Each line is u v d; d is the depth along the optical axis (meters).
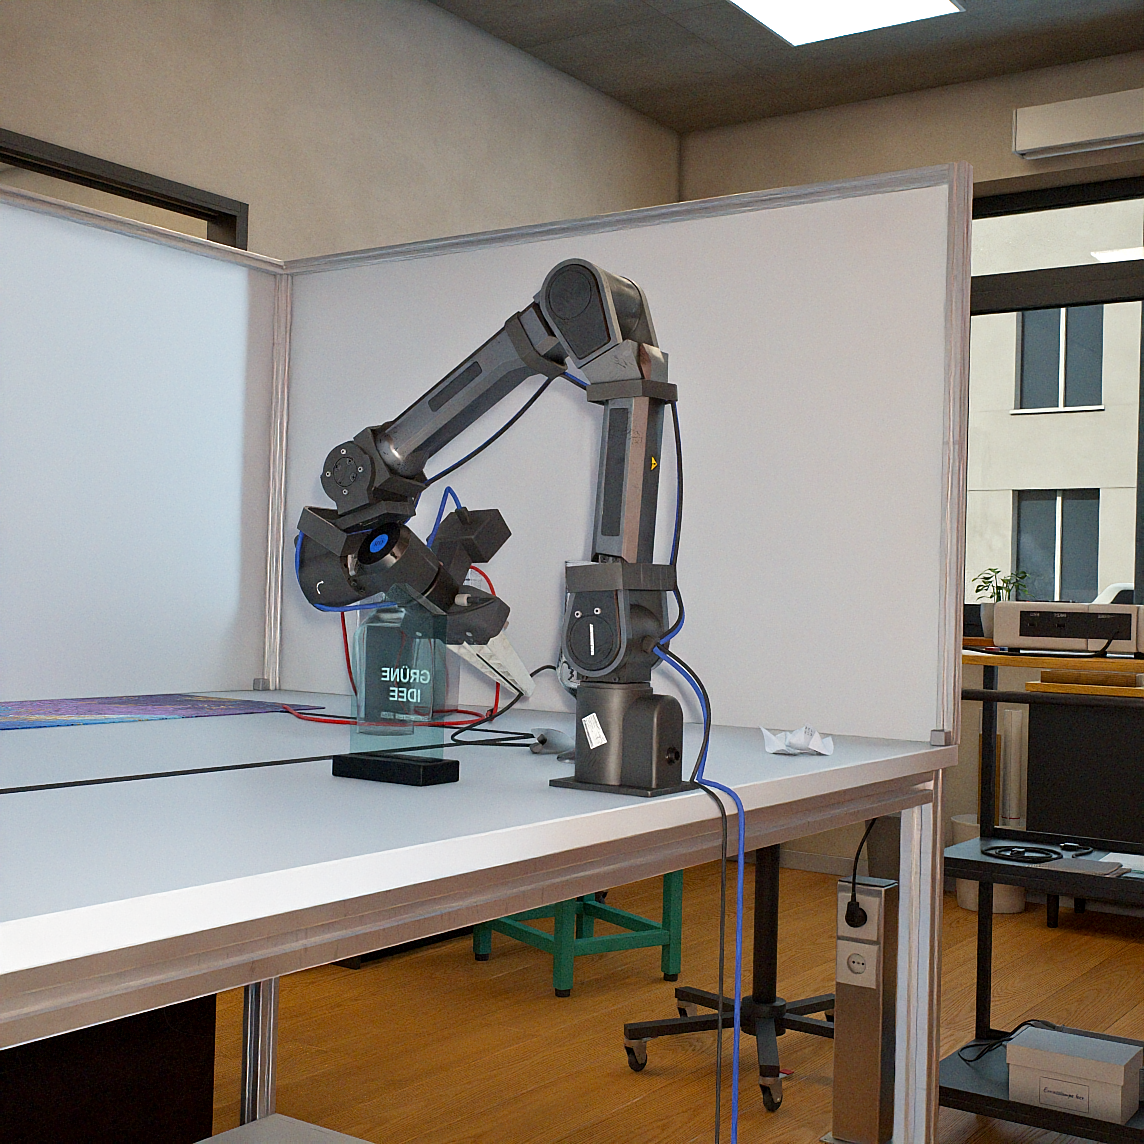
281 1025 3.545
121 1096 2.239
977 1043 3.118
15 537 1.962
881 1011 2.833
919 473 1.746
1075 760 4.767
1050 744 4.814
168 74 4.016
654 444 1.238
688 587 1.919
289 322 2.338
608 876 1.126
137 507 2.124
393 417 2.214
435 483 2.164
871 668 1.773
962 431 1.711
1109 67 5.206
